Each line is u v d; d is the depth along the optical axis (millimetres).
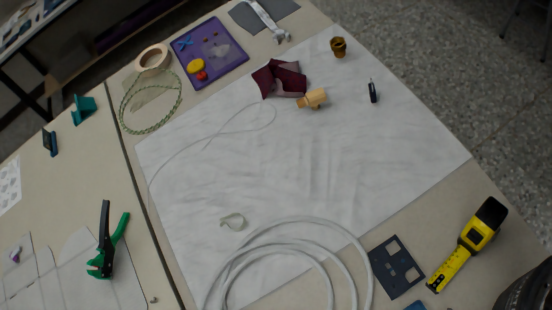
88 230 871
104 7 2379
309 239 720
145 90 1050
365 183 742
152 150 933
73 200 936
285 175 799
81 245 856
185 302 724
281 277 699
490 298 568
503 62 1654
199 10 2480
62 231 898
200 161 875
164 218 829
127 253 810
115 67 2447
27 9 1833
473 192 669
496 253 602
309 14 1018
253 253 737
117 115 1037
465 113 1590
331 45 877
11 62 2256
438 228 659
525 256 579
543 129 1434
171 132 943
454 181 691
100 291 781
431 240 653
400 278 628
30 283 846
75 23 2345
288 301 674
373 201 720
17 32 1735
